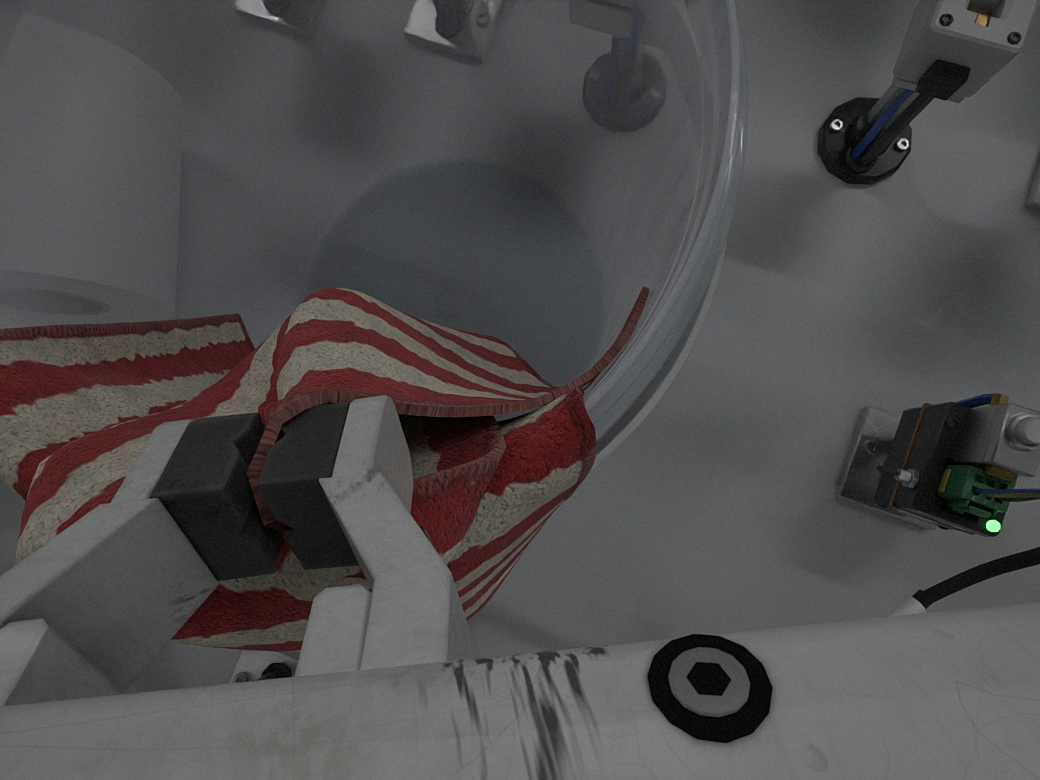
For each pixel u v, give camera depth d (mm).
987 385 298
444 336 199
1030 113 306
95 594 75
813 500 301
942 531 294
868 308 306
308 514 83
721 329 311
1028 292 300
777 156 316
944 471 243
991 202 305
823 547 298
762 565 300
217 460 84
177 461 85
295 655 315
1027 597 289
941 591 189
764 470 304
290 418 88
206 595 90
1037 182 298
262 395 159
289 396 90
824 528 299
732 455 306
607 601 305
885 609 294
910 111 262
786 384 306
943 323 302
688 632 301
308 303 133
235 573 91
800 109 316
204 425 90
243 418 90
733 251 314
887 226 308
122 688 81
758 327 310
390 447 89
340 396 94
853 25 318
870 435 295
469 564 131
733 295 312
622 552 307
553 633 306
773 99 318
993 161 306
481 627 310
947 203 306
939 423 243
